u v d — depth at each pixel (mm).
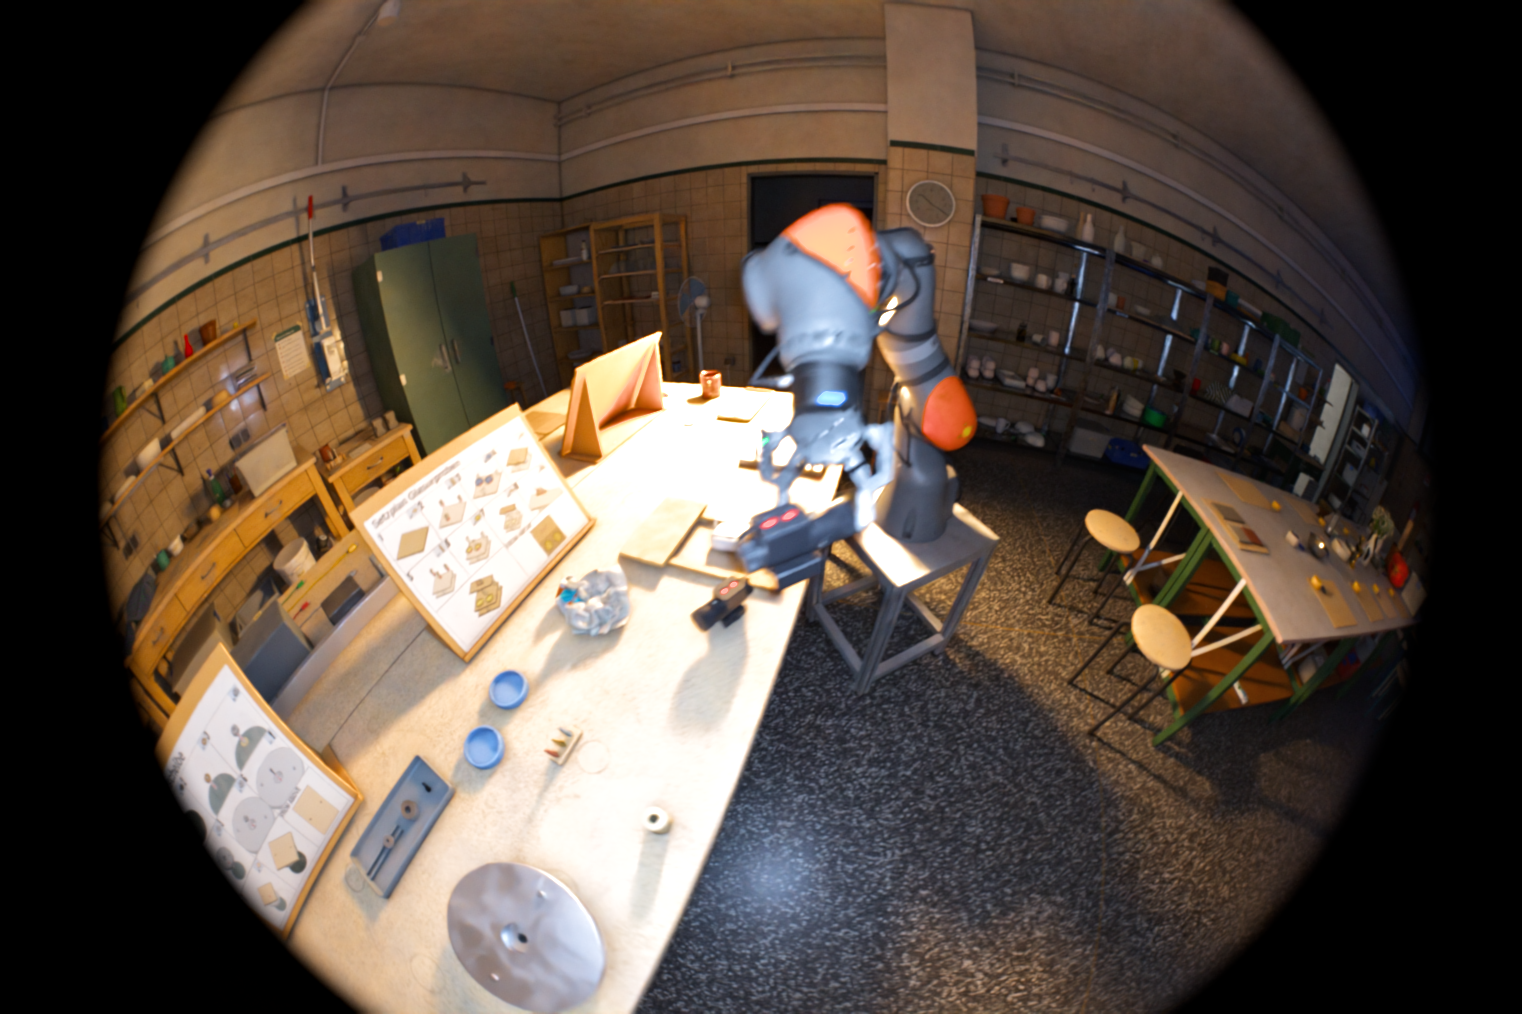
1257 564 642
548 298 3236
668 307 3367
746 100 2157
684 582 750
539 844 316
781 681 1365
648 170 2670
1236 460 1831
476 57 1096
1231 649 884
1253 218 997
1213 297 1406
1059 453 2530
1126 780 785
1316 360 1091
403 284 1493
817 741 1158
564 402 1602
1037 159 1794
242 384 788
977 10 952
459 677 513
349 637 500
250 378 787
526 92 1921
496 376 2419
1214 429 2141
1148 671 1148
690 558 807
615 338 3437
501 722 462
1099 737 976
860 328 371
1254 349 1586
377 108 874
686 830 370
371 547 440
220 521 595
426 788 320
